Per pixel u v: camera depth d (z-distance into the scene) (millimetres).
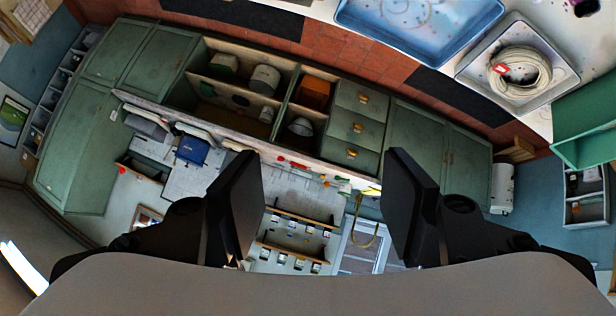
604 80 246
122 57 1730
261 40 1940
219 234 63
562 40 285
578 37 247
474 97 1644
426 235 57
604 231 717
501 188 1877
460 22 412
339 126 1781
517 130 1740
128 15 1925
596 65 252
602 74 252
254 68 2183
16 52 1227
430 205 61
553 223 1345
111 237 1806
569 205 1158
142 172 2055
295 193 2199
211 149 2216
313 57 1962
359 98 1879
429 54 540
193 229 51
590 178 944
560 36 282
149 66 1736
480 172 1854
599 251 700
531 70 408
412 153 1806
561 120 399
